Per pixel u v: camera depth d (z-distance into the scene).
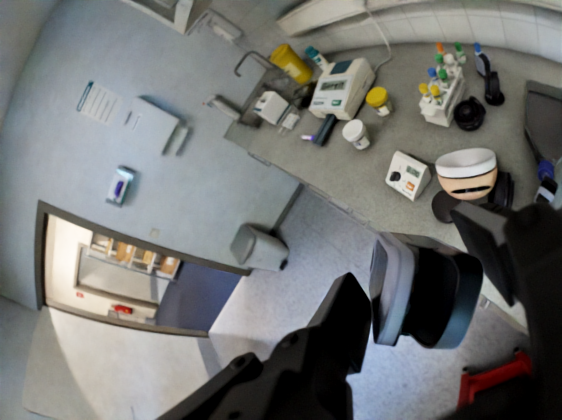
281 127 0.905
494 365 0.566
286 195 2.000
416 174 0.371
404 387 0.857
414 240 0.074
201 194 1.597
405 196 0.419
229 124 1.472
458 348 0.752
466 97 0.351
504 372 0.423
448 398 0.657
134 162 1.243
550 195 0.160
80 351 1.095
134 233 1.435
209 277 2.826
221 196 1.689
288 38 0.892
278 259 1.842
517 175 0.245
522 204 0.230
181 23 0.528
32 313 1.008
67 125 0.878
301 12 0.598
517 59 0.236
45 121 0.765
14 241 0.831
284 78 1.100
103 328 1.477
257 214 1.933
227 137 1.409
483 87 0.317
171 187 1.455
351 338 0.059
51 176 0.925
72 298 3.018
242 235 1.747
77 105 0.868
